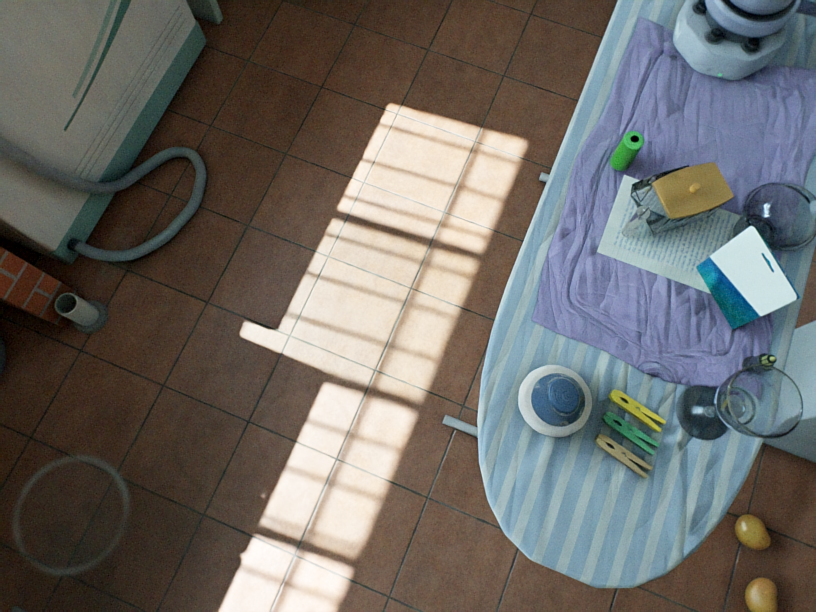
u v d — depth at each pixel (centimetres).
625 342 83.0
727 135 92.0
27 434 166.0
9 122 137.7
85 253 171.4
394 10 204.7
